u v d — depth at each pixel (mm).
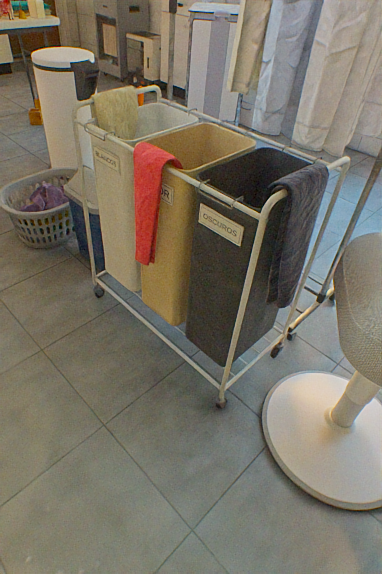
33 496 1080
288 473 1145
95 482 1115
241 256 922
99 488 1104
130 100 1221
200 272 1076
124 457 1173
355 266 900
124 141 1056
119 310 1629
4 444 1184
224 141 1179
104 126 1186
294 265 924
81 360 1430
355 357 774
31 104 3498
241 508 1083
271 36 990
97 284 1742
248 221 851
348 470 1127
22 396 1308
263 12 1029
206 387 1371
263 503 1096
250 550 1010
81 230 1733
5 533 1012
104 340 1506
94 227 1612
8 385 1337
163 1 3380
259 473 1157
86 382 1362
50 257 1870
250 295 1031
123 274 1448
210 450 1202
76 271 1801
